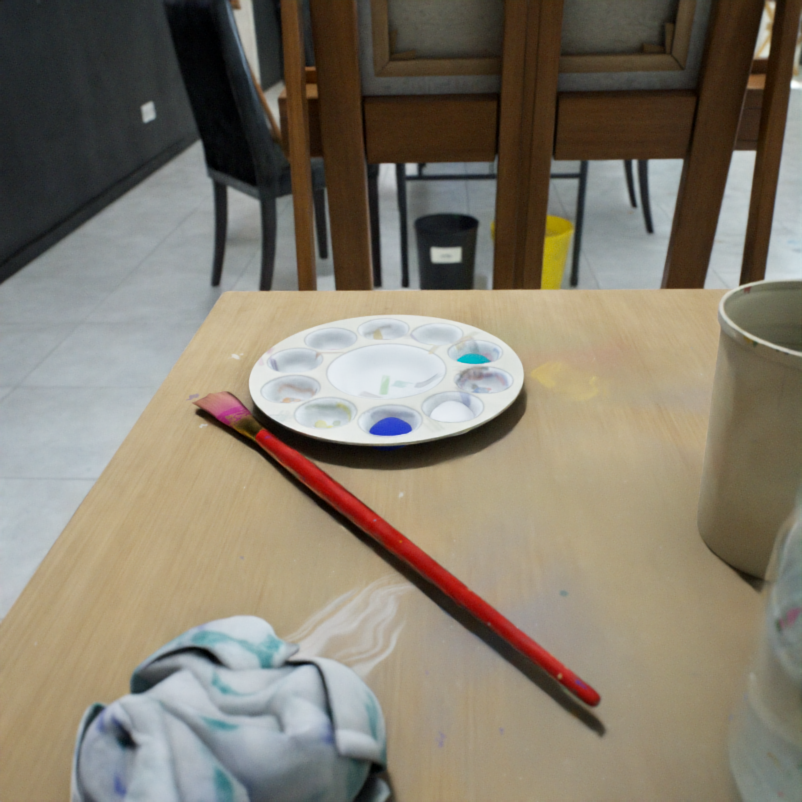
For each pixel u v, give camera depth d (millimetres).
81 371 2298
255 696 233
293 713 229
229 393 482
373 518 359
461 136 928
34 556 1578
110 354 2394
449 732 274
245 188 2475
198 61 2348
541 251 1004
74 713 285
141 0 4312
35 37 3210
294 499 395
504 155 935
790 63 815
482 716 279
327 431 424
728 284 2750
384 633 315
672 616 318
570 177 2584
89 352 2410
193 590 339
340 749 227
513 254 1009
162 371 2284
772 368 290
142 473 419
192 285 2889
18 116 3085
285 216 3640
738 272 2852
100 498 400
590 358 523
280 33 3275
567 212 3569
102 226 3582
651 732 271
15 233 3067
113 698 290
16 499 1750
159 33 4581
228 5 2147
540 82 884
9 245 3025
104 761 230
